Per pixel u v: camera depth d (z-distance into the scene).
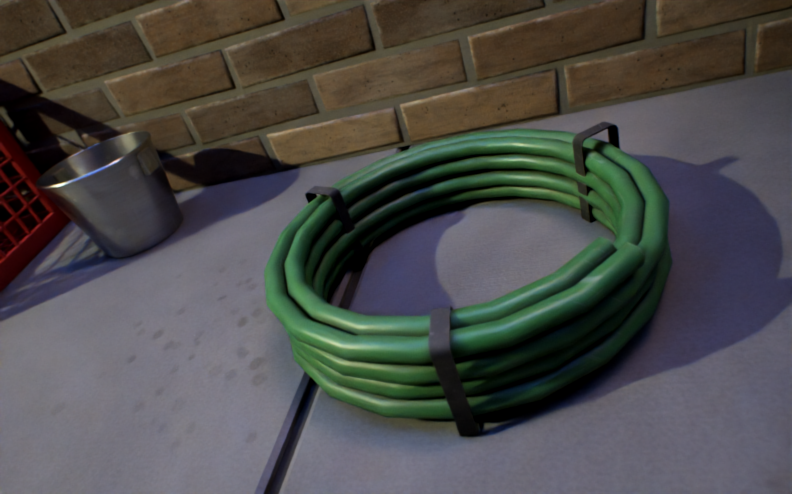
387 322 0.337
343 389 0.378
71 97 0.824
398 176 0.564
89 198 0.677
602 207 0.462
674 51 0.635
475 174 0.562
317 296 0.389
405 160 0.551
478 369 0.315
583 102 0.690
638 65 0.651
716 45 0.623
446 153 0.548
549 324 0.305
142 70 0.776
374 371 0.339
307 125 0.783
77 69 0.791
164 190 0.746
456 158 0.551
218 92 0.775
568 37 0.645
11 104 0.853
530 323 0.303
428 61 0.695
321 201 0.528
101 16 0.735
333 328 0.353
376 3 0.661
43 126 0.867
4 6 0.751
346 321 0.353
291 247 0.461
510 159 0.532
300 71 0.734
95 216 0.695
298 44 0.709
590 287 0.307
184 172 0.871
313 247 0.490
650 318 0.360
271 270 0.438
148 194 0.718
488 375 0.319
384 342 0.323
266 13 0.692
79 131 0.862
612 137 0.471
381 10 0.665
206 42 0.732
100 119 0.839
